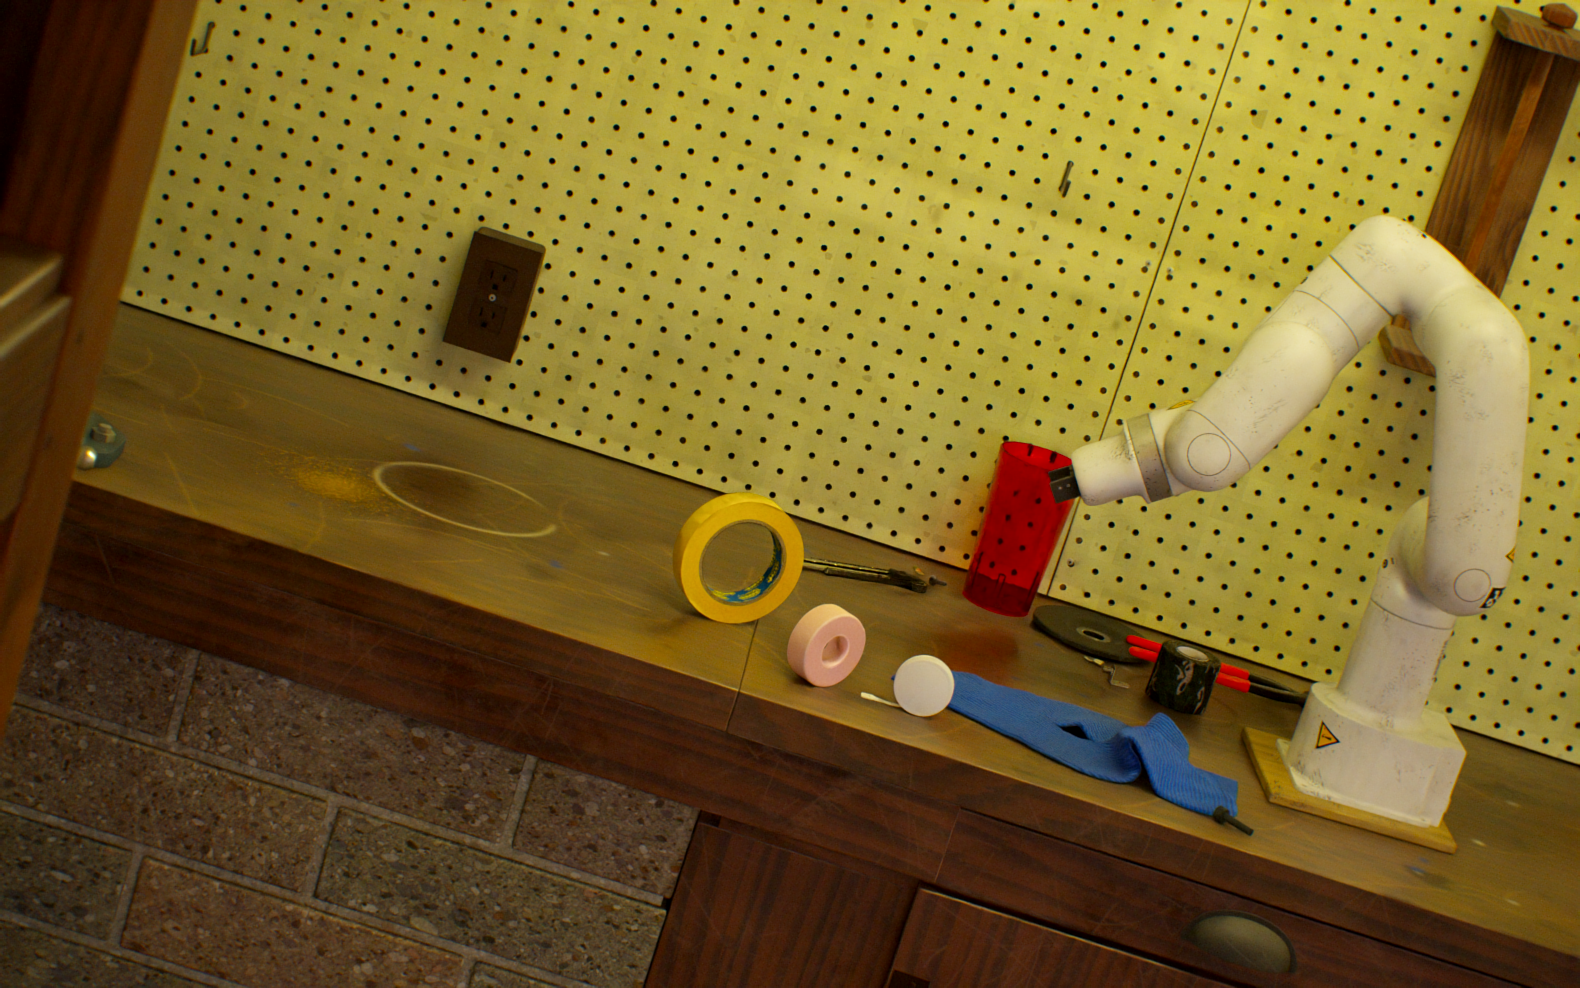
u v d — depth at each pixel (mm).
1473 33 3582
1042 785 3190
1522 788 3630
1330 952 3215
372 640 3194
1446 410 3201
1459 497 3214
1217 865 3197
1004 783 3190
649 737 3201
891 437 3717
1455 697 3750
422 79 3655
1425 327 3260
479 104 3658
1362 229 3270
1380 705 3368
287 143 3679
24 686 3246
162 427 3386
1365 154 3618
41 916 3301
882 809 3204
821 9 3614
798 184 3659
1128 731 3284
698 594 3329
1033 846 3207
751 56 3630
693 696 3187
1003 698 3360
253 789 3257
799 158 3676
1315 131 3615
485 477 3550
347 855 3267
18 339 1389
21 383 1416
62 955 3308
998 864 3213
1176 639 3755
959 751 3208
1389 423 3683
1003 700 3354
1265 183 3631
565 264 3693
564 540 3436
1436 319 3237
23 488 1487
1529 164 3593
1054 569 3741
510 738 3209
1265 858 3193
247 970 3300
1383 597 3361
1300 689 3721
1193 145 3625
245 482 3307
